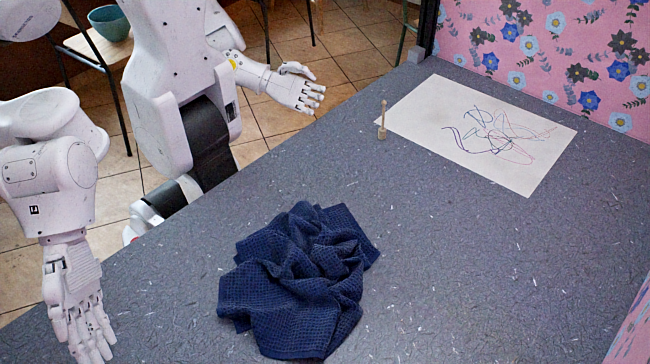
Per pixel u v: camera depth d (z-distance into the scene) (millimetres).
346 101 1286
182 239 954
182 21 861
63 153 564
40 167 562
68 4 1779
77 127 620
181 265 909
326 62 2928
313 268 852
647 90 1095
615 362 659
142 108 955
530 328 815
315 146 1155
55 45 2207
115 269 903
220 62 997
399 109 1260
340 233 893
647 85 1089
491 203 1021
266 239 902
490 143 1161
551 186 1057
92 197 607
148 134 1016
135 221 1423
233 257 915
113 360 777
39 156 565
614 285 876
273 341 791
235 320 823
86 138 636
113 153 2334
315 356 751
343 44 3084
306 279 830
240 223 983
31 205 572
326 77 2809
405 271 898
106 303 851
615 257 920
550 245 941
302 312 832
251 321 784
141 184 2182
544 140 1168
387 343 797
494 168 1098
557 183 1063
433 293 864
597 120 1214
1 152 576
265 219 990
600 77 1151
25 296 1768
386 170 1094
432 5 1319
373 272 897
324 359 774
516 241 948
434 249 935
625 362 594
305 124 2493
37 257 1893
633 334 658
